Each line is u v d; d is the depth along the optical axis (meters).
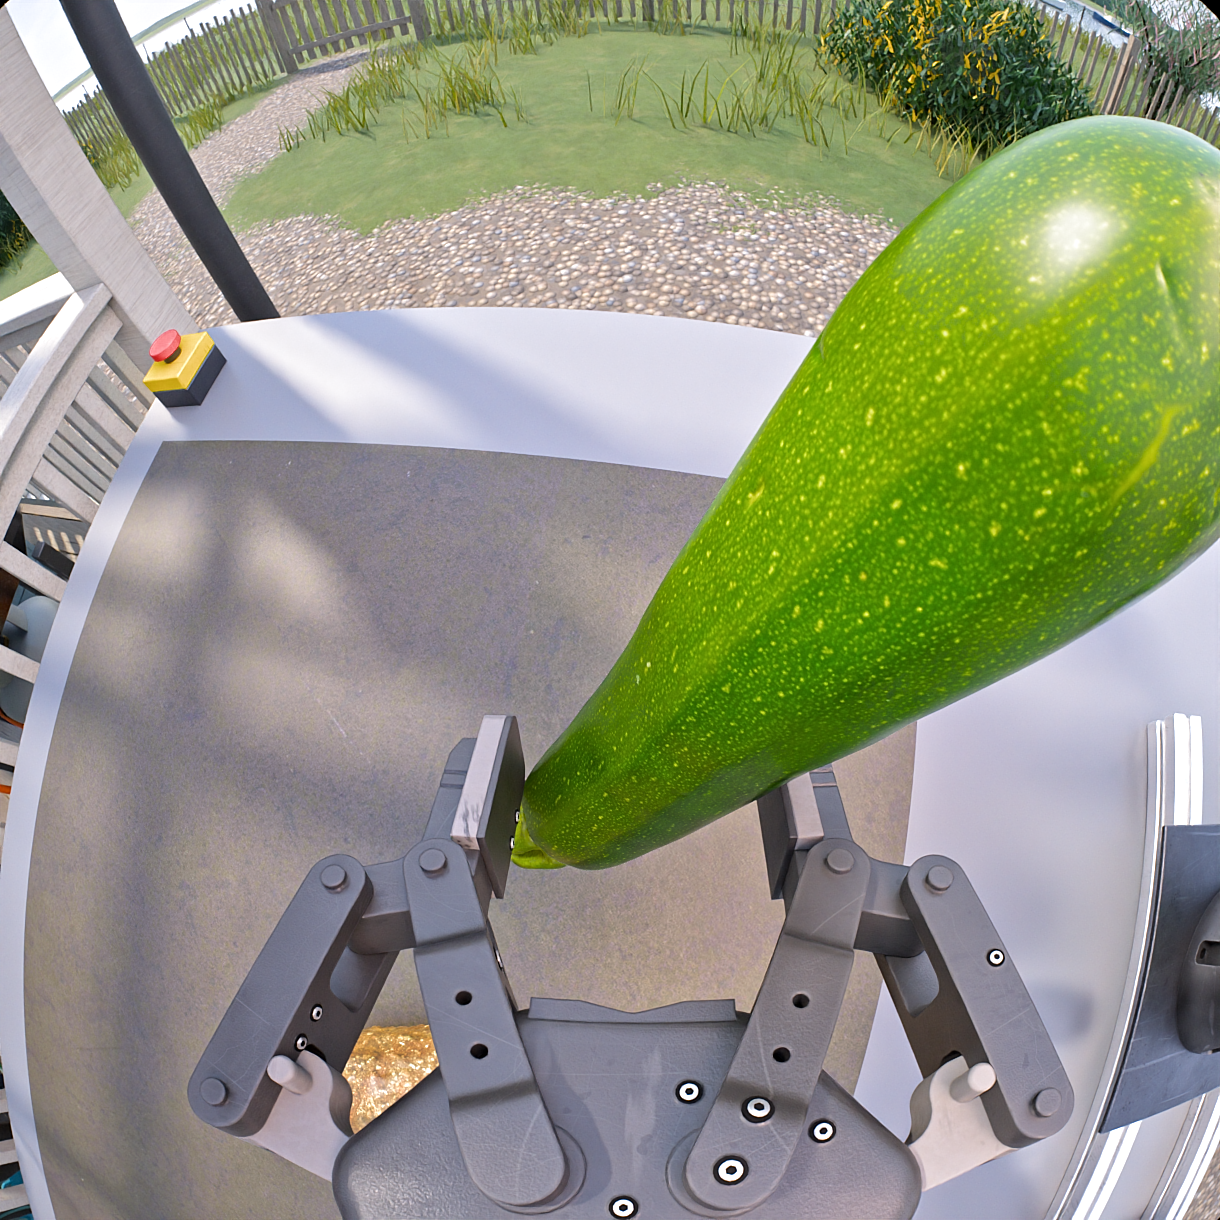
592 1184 0.055
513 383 0.522
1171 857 0.289
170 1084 0.313
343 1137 0.063
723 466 0.476
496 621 0.441
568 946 0.359
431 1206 0.051
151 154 0.476
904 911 0.092
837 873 0.096
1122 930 0.314
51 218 0.412
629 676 0.102
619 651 0.427
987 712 0.391
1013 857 0.351
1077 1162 0.229
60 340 0.504
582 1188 0.055
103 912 0.370
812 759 0.083
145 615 0.469
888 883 0.098
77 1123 0.280
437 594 0.452
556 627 0.436
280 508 0.495
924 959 0.096
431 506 0.480
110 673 0.451
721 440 0.485
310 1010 0.079
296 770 0.411
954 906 0.086
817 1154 0.056
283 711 0.428
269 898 0.377
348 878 0.099
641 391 0.509
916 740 0.389
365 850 0.388
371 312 0.581
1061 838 0.350
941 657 0.058
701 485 0.470
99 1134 0.279
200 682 0.441
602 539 0.458
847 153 2.032
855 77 2.374
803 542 0.062
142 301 0.625
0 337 0.665
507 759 0.131
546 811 0.135
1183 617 0.397
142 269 0.600
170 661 0.450
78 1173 0.250
